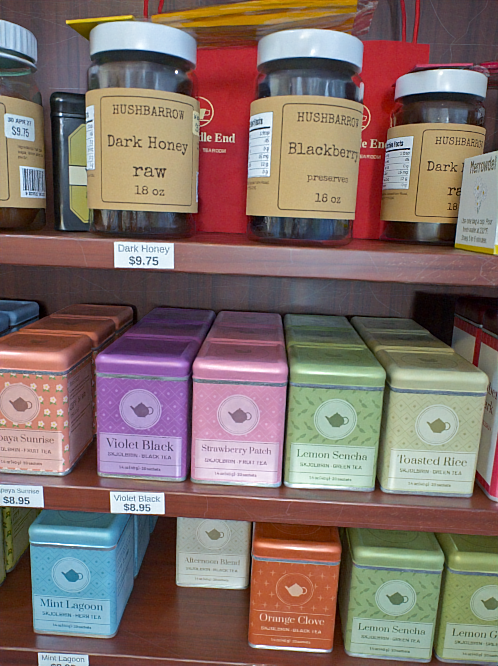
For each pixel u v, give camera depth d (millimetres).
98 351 470
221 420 396
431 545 422
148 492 395
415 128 430
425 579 414
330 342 465
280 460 403
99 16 564
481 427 395
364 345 457
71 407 411
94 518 439
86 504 398
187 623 459
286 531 432
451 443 395
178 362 390
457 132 423
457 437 394
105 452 406
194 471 406
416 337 499
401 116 443
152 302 622
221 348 429
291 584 422
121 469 408
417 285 607
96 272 617
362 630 426
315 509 392
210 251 358
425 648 426
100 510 399
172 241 359
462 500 399
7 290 626
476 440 394
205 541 493
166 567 529
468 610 419
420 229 443
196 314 564
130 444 404
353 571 419
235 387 391
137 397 396
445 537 433
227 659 424
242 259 358
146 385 394
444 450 396
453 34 554
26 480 401
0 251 363
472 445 395
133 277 617
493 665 429
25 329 462
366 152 506
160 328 491
